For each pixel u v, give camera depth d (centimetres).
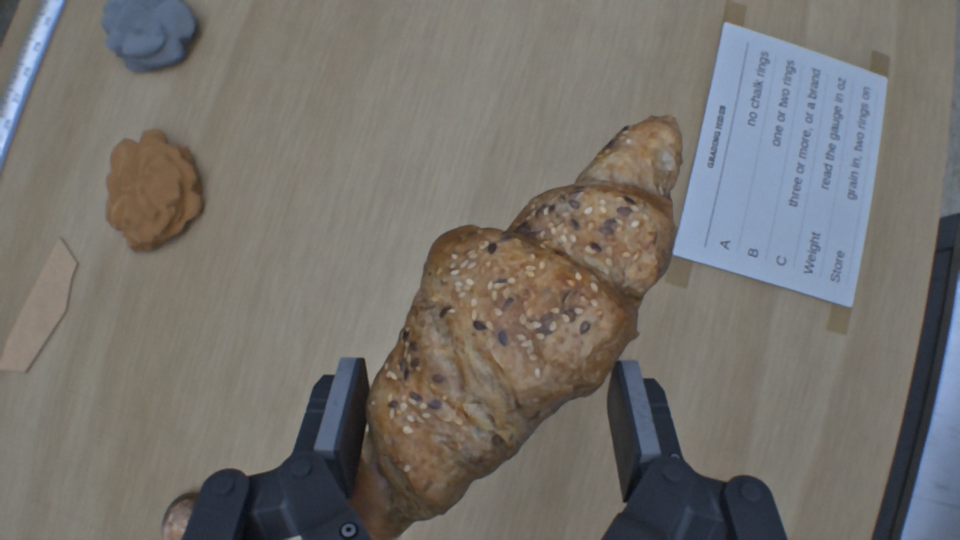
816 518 42.5
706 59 46.6
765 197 44.9
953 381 46.1
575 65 46.8
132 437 44.5
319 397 17.1
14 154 47.4
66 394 45.0
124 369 45.1
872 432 43.1
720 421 43.5
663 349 44.2
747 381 43.8
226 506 13.5
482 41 47.2
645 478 14.2
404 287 45.2
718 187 45.1
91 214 46.6
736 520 13.2
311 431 16.1
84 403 44.9
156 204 43.2
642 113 46.2
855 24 46.7
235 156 46.7
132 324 45.5
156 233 43.6
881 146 45.5
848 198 44.8
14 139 47.6
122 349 45.3
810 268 44.3
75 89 47.9
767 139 45.4
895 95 46.0
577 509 43.1
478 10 47.5
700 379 43.9
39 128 47.6
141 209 42.9
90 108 47.6
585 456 43.5
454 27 47.4
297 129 46.8
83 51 48.2
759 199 44.9
